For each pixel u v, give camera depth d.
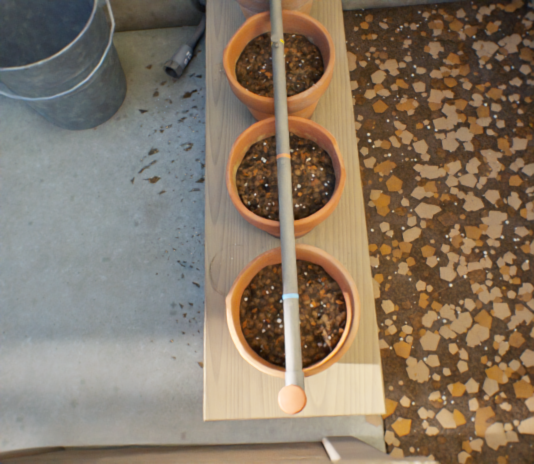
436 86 0.986
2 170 0.999
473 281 0.852
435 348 0.821
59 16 0.984
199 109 1.012
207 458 0.535
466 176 0.917
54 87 0.855
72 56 0.816
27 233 0.948
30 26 0.975
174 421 0.815
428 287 0.855
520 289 0.842
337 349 0.549
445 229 0.890
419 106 0.977
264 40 0.715
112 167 0.982
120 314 0.882
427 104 0.977
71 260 0.923
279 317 0.581
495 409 0.785
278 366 0.563
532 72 0.984
